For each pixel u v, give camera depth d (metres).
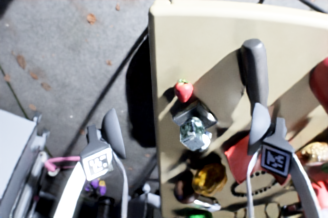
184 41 0.240
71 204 0.099
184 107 0.314
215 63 0.259
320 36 0.221
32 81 1.173
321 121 0.330
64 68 1.111
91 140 0.132
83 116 1.380
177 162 0.420
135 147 1.606
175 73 0.272
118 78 1.159
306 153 0.333
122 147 0.144
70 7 0.871
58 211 0.084
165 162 0.420
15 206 1.045
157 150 0.396
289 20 0.213
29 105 1.313
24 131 1.231
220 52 0.248
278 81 0.274
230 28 0.225
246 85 0.258
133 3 0.868
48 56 1.054
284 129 0.125
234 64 0.259
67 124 1.443
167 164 0.426
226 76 0.272
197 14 0.217
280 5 0.834
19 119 1.263
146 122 1.405
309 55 0.241
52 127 1.473
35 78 1.153
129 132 1.482
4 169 1.019
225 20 0.219
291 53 0.242
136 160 1.736
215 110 0.316
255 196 0.552
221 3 0.239
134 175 1.923
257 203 0.594
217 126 0.342
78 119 1.402
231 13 0.214
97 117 1.383
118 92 1.229
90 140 0.132
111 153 0.136
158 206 1.970
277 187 0.516
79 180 0.115
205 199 0.531
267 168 0.123
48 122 1.435
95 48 1.027
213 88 0.287
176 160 0.414
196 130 0.279
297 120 0.329
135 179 1.980
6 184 0.971
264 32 0.225
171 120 0.334
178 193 0.423
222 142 0.372
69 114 1.370
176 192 0.428
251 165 0.113
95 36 0.980
